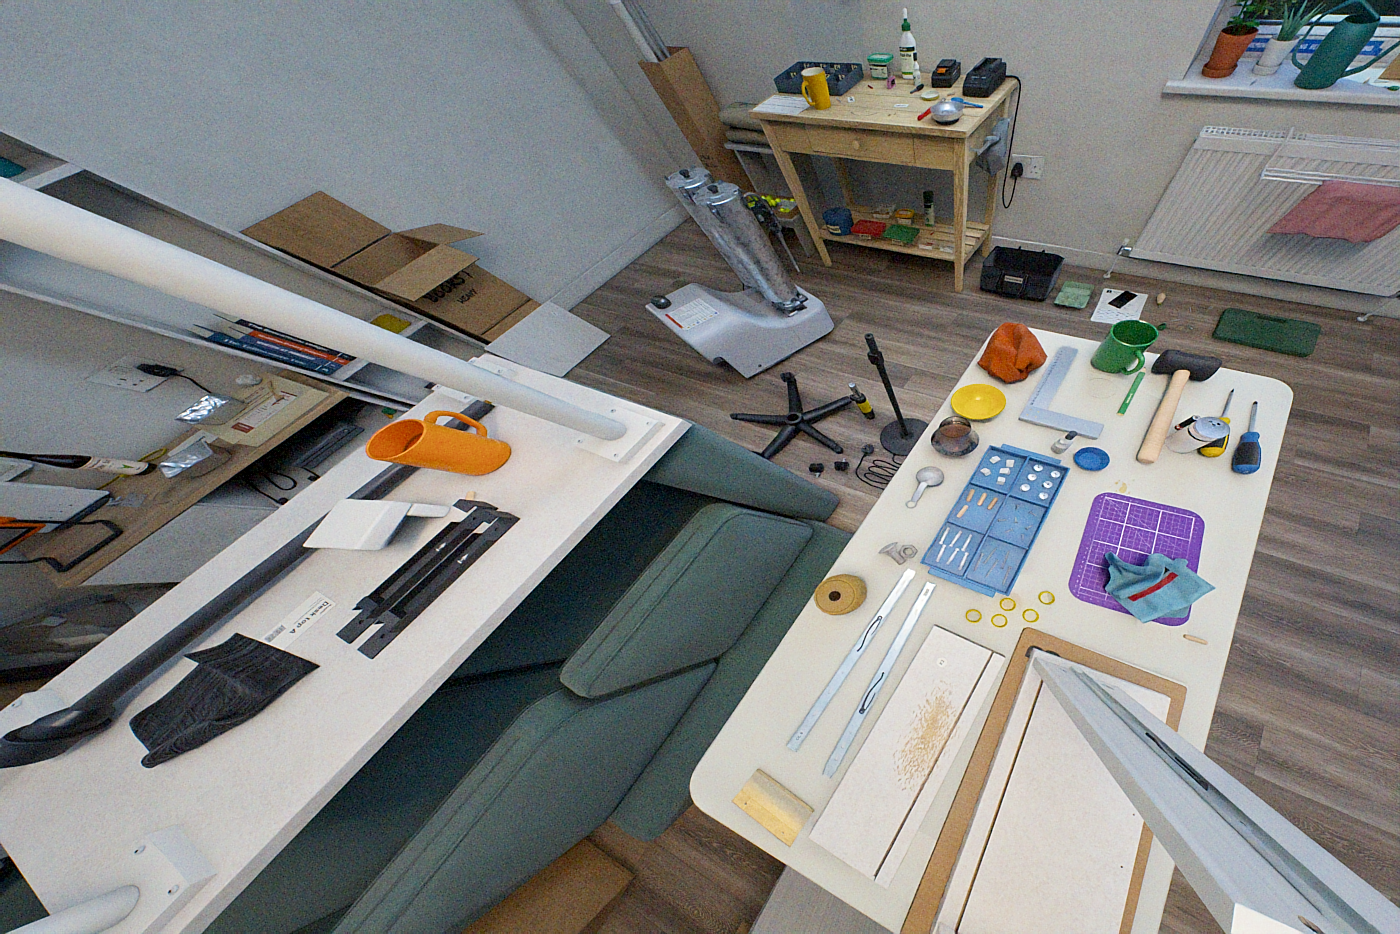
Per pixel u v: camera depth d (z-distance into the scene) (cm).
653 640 70.9
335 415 146.8
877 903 40.3
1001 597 52.8
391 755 55.8
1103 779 41.6
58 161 86.1
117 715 42.5
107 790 39.2
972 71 115.6
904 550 56.4
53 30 87.9
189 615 47.3
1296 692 102.0
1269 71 106.3
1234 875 15.4
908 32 117.3
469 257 133.3
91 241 20.0
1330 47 94.5
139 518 110.1
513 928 79.0
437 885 55.4
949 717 45.9
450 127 141.2
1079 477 59.7
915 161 126.8
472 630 43.4
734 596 87.0
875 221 172.0
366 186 132.2
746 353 153.6
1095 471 59.9
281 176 118.7
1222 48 103.1
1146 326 61.2
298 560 49.4
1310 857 18.8
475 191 153.8
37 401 104.8
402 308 136.2
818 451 148.5
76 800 39.0
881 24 122.0
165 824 37.4
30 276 96.5
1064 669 45.2
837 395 160.0
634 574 77.1
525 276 179.6
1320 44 96.3
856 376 163.7
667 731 89.9
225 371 126.4
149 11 94.6
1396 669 102.4
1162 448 60.7
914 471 62.6
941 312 176.4
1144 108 119.0
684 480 62.6
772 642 101.9
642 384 172.3
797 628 53.3
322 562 49.0
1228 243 142.6
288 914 53.2
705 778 46.5
